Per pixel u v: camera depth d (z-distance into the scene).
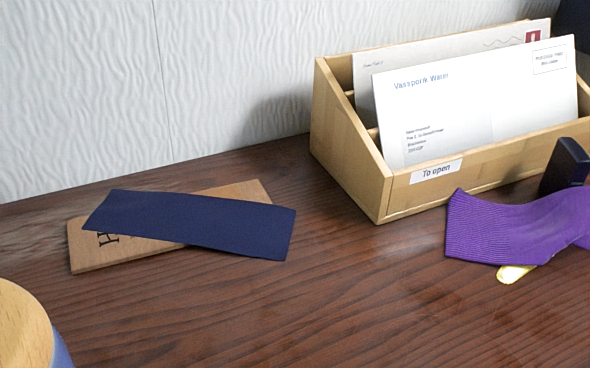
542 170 0.484
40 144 0.430
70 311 0.351
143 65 0.429
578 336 0.342
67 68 0.405
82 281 0.372
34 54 0.389
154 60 0.431
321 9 0.471
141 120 0.457
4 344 0.201
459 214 0.434
